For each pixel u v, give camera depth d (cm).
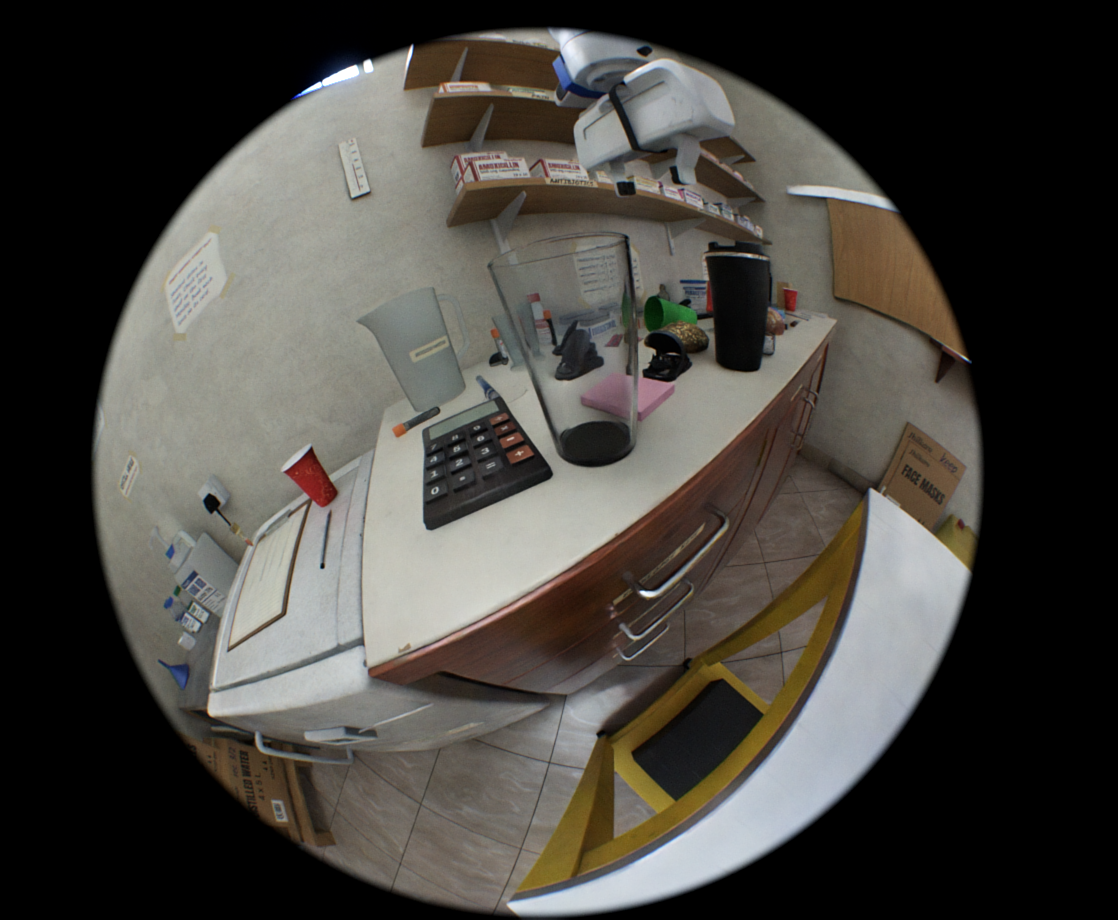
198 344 18.1
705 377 26.1
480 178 24.3
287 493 48.1
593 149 12.2
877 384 46.0
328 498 38.1
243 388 31.4
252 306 24.6
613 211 46.4
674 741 30.0
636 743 37.2
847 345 55.1
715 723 29.5
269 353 32.5
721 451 16.6
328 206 22.2
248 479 39.8
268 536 35.6
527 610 12.6
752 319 20.2
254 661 13.8
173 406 17.7
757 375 24.1
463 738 48.4
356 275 35.5
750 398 20.6
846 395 67.5
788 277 66.4
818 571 15.8
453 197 34.4
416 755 50.9
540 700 55.4
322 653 16.4
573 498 17.0
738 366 25.2
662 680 62.2
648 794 24.2
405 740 29.7
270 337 31.0
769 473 40.7
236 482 37.6
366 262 35.0
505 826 27.6
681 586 40.3
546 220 46.1
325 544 28.8
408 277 41.6
